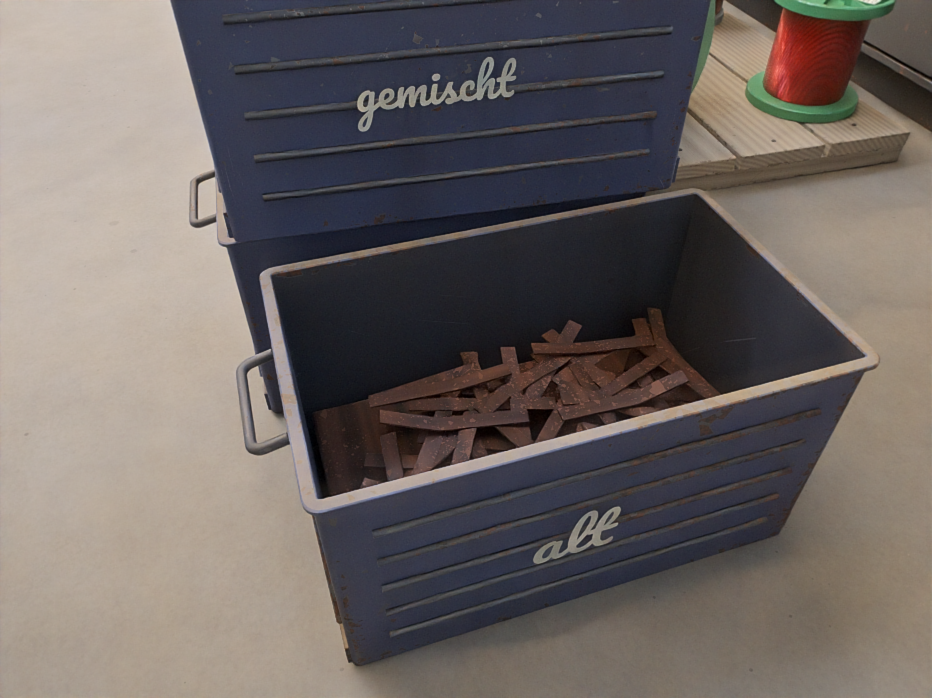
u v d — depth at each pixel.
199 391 0.746
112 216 0.985
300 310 0.576
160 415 0.723
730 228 0.588
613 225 0.619
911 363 0.766
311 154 0.531
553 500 0.467
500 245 0.595
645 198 0.617
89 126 1.179
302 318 0.582
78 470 0.674
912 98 1.159
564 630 0.559
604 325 0.700
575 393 0.600
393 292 0.593
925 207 0.983
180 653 0.548
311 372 0.624
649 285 0.682
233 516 0.636
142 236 0.950
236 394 0.743
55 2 1.617
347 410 0.645
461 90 0.520
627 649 0.548
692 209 0.634
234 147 0.519
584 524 0.500
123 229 0.962
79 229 0.963
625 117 0.566
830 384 0.477
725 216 0.596
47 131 1.168
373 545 0.438
